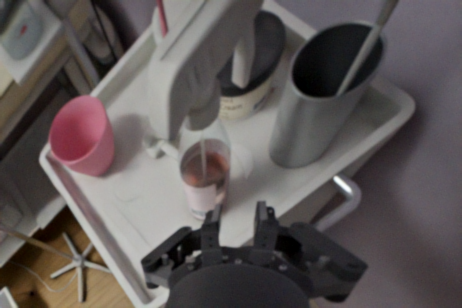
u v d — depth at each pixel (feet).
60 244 4.555
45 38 1.358
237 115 0.963
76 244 4.420
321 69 0.736
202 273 0.330
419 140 0.916
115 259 1.142
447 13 0.671
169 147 1.029
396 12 0.753
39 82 2.232
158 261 0.515
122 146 1.200
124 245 1.162
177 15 0.930
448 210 0.986
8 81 2.050
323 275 0.405
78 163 1.057
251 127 0.983
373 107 0.815
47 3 1.340
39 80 2.220
